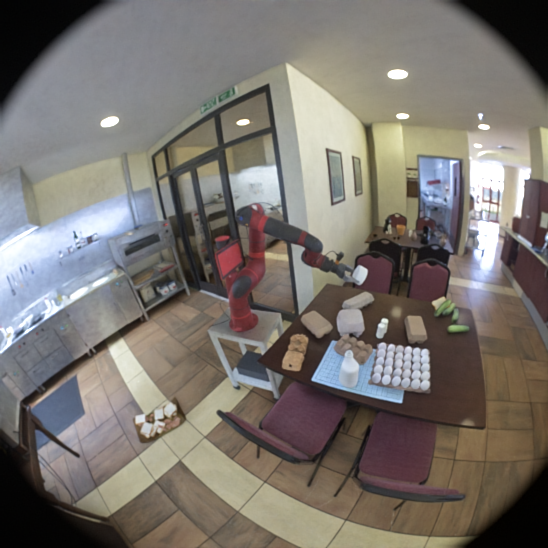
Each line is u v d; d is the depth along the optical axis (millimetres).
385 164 3371
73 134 1012
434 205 4468
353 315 1141
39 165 1010
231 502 745
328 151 1933
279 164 1673
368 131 3502
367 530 452
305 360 1034
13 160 521
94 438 974
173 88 1180
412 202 3701
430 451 581
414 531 318
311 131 1630
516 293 1886
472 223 5814
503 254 2455
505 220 3848
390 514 509
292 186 1714
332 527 532
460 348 827
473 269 2846
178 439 1189
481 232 3201
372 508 593
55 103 450
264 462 1043
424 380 721
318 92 1640
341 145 2301
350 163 2664
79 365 1848
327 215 2142
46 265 1732
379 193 3726
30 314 1385
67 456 644
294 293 2258
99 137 1429
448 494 198
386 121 2893
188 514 606
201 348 2231
